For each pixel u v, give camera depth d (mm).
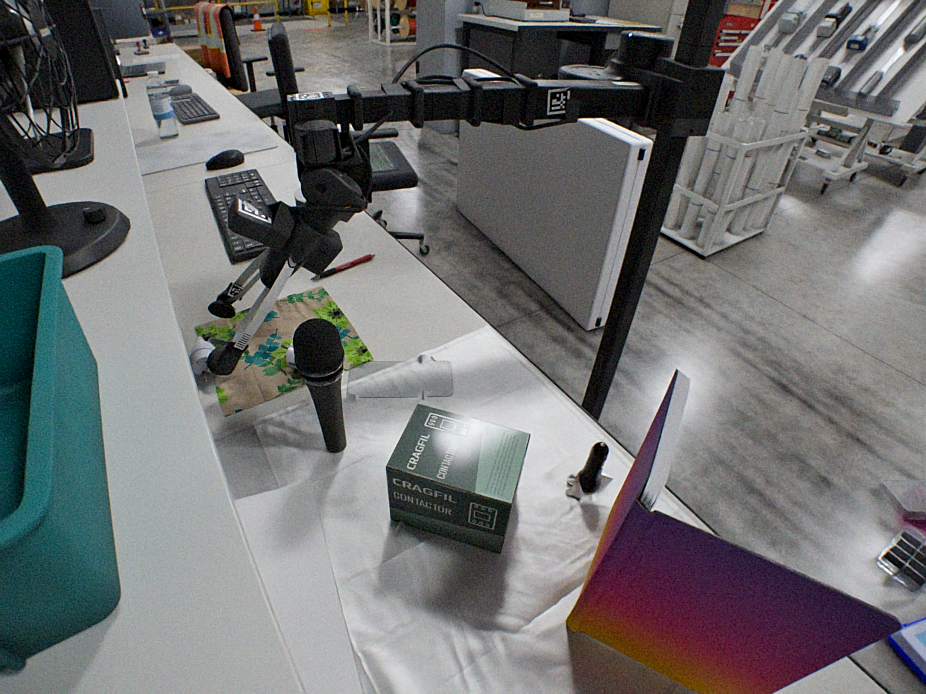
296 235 565
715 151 2224
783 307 2144
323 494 523
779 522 1291
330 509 509
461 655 400
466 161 2520
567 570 462
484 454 455
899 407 1652
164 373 391
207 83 2127
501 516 430
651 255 833
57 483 211
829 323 2058
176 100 1811
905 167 3507
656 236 809
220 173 1234
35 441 200
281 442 575
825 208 3128
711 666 340
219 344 699
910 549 1204
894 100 2776
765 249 2588
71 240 515
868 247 2688
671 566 301
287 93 1616
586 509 516
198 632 240
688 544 282
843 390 1718
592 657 398
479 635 414
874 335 1998
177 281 836
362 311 781
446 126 3859
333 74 5786
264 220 540
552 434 597
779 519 1299
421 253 2388
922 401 1678
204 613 248
